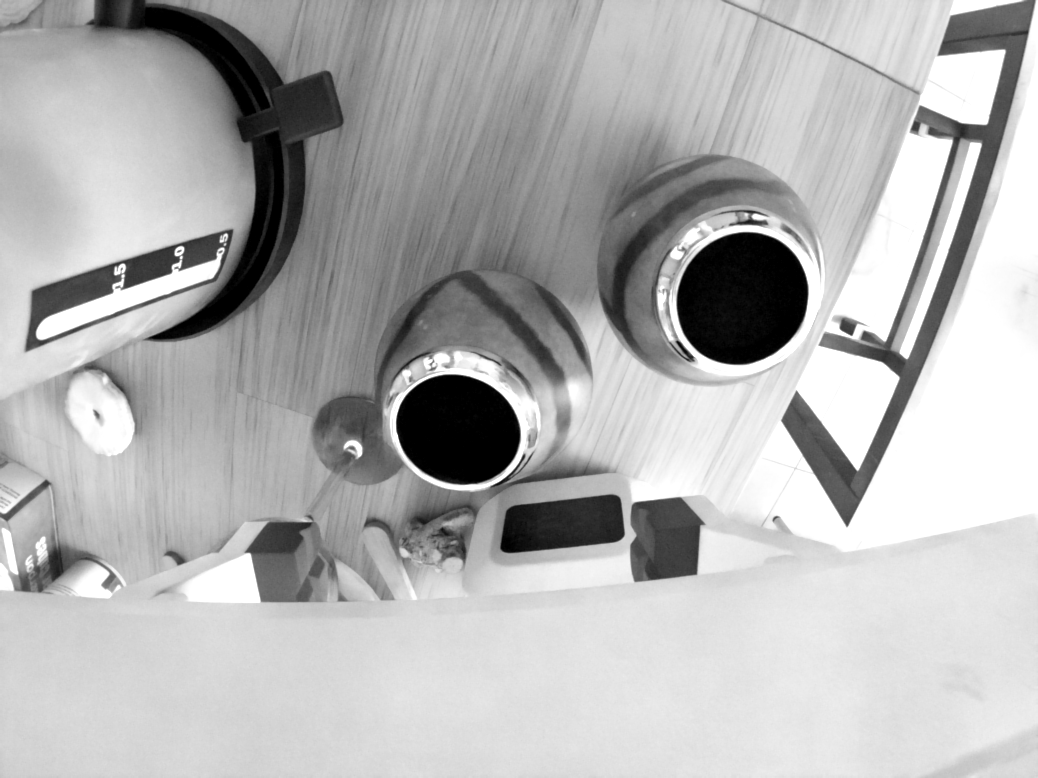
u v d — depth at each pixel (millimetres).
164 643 55
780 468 1356
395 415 232
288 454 357
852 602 58
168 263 214
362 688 50
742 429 328
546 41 255
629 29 250
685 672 51
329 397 339
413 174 285
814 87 252
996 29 348
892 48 239
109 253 179
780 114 259
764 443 331
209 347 331
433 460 252
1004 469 439
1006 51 340
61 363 188
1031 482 442
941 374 410
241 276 292
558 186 283
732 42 248
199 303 265
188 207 215
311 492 367
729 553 98
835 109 255
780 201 208
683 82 258
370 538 370
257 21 256
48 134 147
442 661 54
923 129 949
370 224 297
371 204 292
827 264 287
